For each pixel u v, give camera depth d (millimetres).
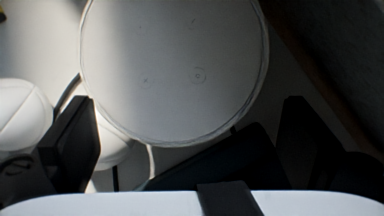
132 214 62
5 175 86
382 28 153
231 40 149
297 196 69
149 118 158
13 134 241
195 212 63
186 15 151
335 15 190
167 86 155
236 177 245
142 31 154
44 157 93
